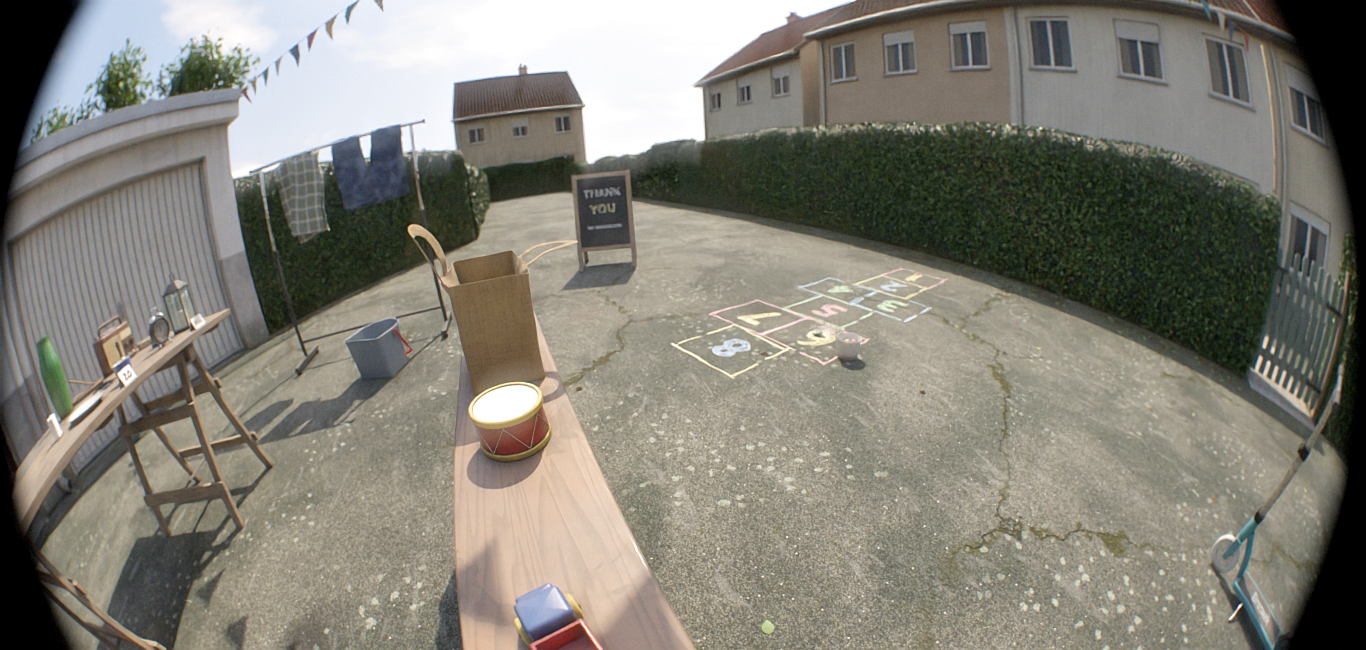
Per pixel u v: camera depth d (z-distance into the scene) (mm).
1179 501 639
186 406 737
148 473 883
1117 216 1961
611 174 3686
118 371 399
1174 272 1551
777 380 1817
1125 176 1788
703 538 1051
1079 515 822
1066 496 910
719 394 1743
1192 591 340
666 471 1319
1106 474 920
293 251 3148
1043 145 2434
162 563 512
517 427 682
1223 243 1035
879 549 938
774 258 3938
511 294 884
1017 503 956
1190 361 1369
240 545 788
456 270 1106
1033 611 618
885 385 1699
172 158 1416
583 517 575
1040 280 2833
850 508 1093
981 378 1656
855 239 4775
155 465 962
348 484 1198
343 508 1081
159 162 1278
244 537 827
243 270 2498
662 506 1173
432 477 1281
